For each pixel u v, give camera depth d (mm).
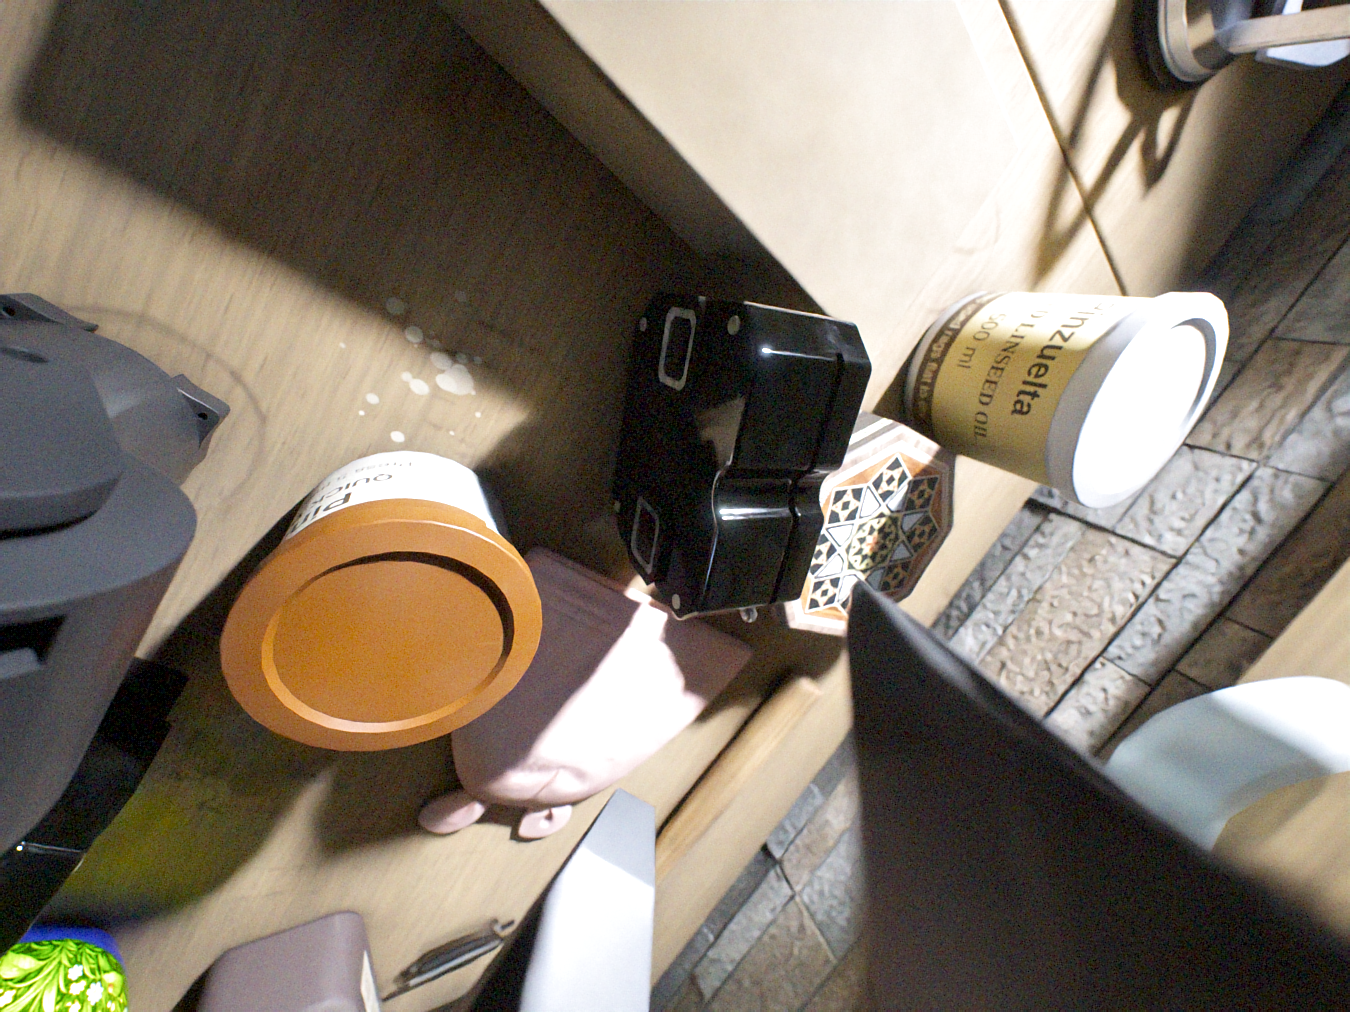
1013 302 249
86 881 212
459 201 168
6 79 122
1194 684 298
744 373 135
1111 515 360
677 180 154
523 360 197
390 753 248
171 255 146
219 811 223
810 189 164
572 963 83
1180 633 311
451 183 165
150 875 223
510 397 201
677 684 285
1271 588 291
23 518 69
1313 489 292
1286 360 322
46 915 211
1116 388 201
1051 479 235
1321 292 322
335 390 176
